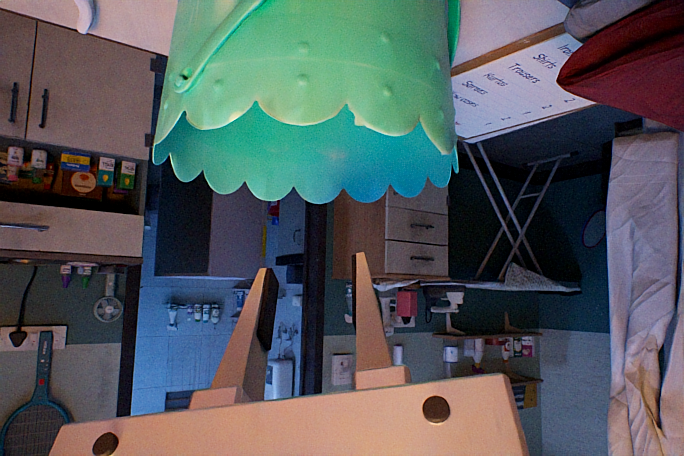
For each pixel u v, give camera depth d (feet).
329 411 0.379
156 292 14.622
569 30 0.810
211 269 8.888
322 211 8.339
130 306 6.476
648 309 2.053
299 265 11.348
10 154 5.186
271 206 13.041
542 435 11.296
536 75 1.422
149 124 5.773
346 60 0.750
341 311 8.424
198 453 0.378
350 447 0.355
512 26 1.196
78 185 5.817
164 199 9.760
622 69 0.727
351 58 0.753
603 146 9.654
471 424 0.348
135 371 14.103
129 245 5.531
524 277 8.727
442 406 0.356
